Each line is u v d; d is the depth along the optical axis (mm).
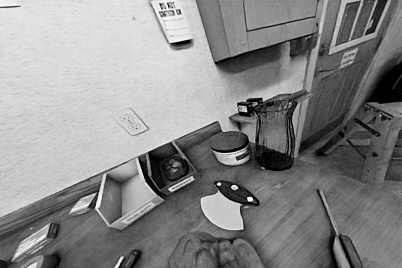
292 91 698
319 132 1223
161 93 384
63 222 327
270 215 207
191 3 318
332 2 538
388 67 1293
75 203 385
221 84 467
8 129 272
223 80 463
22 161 307
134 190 356
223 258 166
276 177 268
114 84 321
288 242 172
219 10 286
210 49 387
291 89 685
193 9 326
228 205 232
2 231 336
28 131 288
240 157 312
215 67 426
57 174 354
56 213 367
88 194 401
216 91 471
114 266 205
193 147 493
